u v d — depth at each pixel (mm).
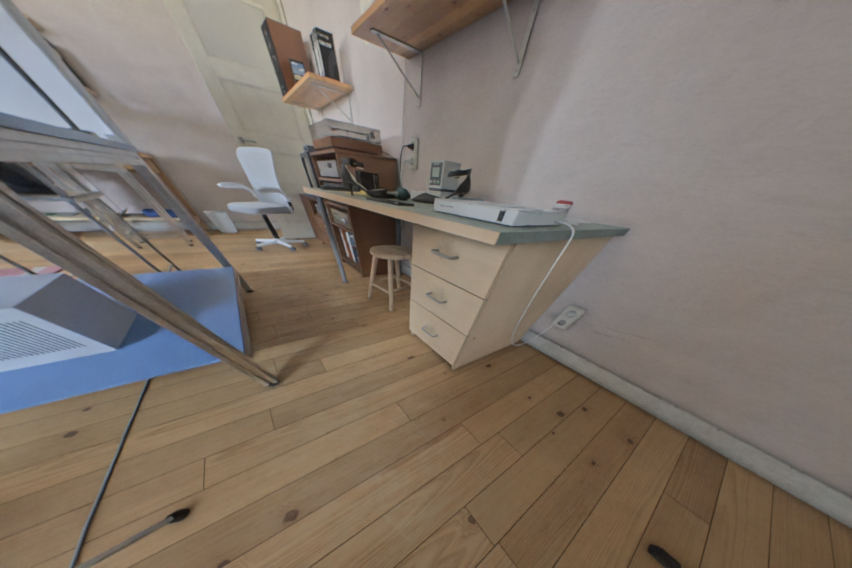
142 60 1722
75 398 704
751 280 517
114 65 1685
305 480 567
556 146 681
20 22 567
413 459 633
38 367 559
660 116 505
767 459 641
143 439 618
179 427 654
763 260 491
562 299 913
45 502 490
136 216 2146
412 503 545
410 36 782
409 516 523
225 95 1649
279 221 2467
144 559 433
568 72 584
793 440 591
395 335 1147
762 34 382
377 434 687
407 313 1356
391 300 1291
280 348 987
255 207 1834
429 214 479
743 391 620
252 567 435
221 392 768
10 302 476
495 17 645
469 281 555
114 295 372
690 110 471
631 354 806
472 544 491
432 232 575
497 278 490
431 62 857
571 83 590
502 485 595
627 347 805
